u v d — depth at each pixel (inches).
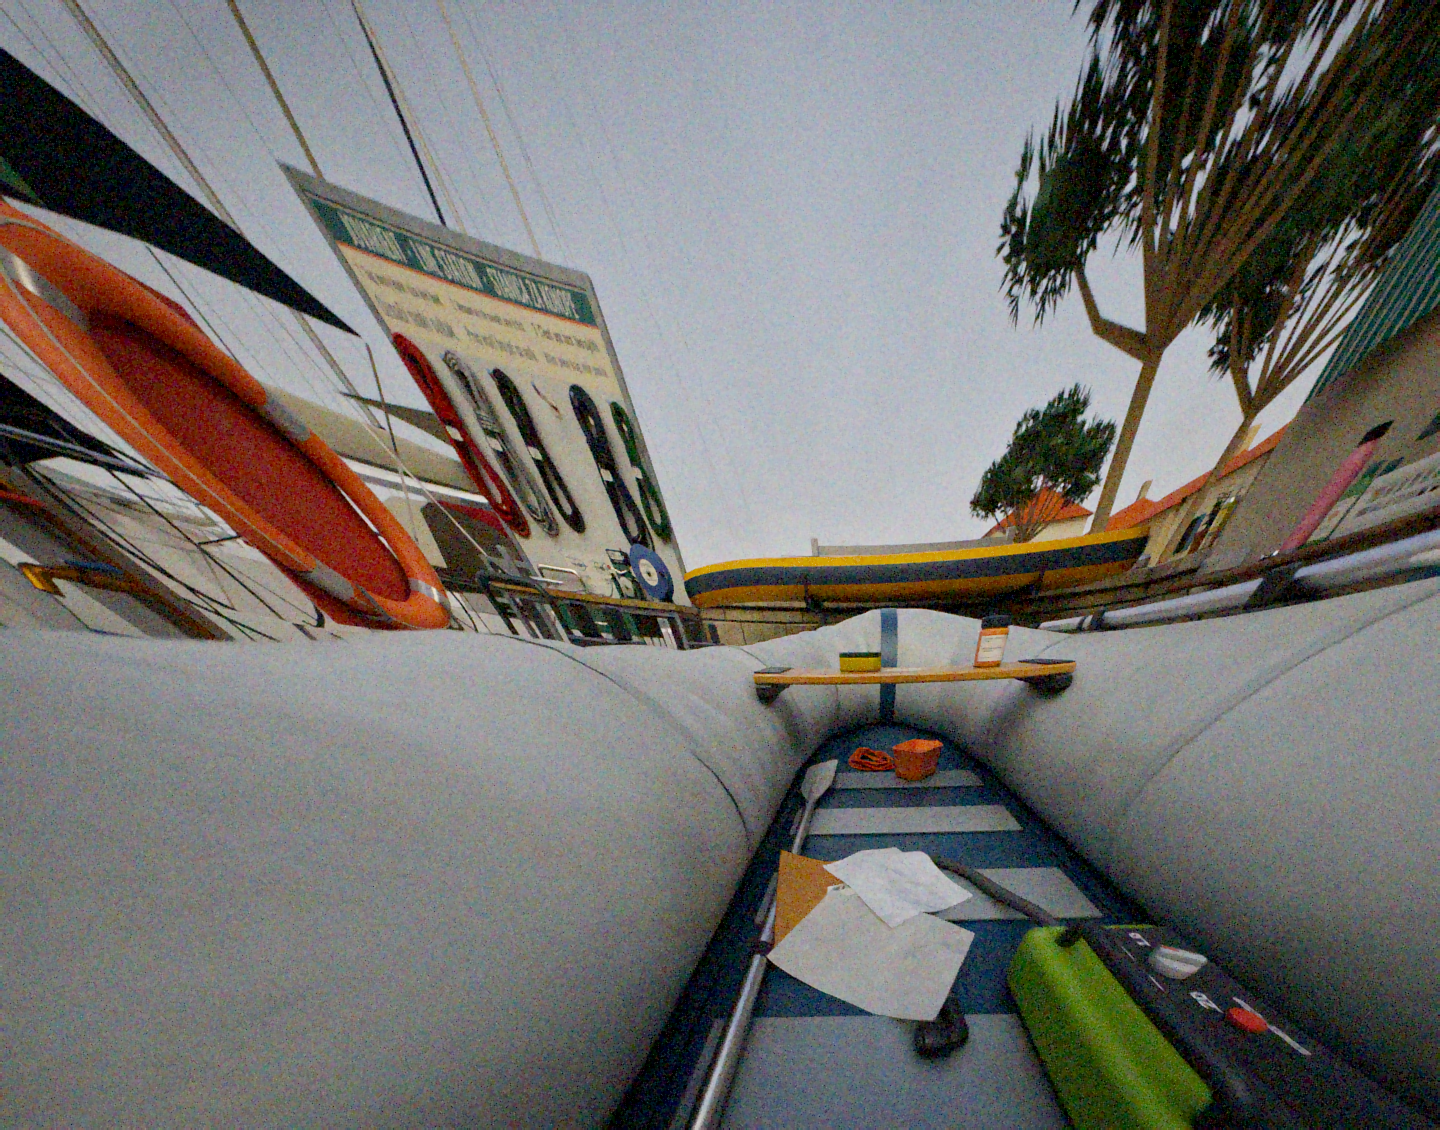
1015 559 79.47
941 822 34.43
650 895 11.81
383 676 10.58
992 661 29.58
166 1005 5.43
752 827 21.94
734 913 23.13
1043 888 24.82
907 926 20.55
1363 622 15.65
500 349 85.58
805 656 46.16
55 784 6.13
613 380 85.72
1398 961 11.40
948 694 50.10
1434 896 11.00
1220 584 81.45
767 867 28.43
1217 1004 11.38
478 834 8.72
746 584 85.60
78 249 62.44
